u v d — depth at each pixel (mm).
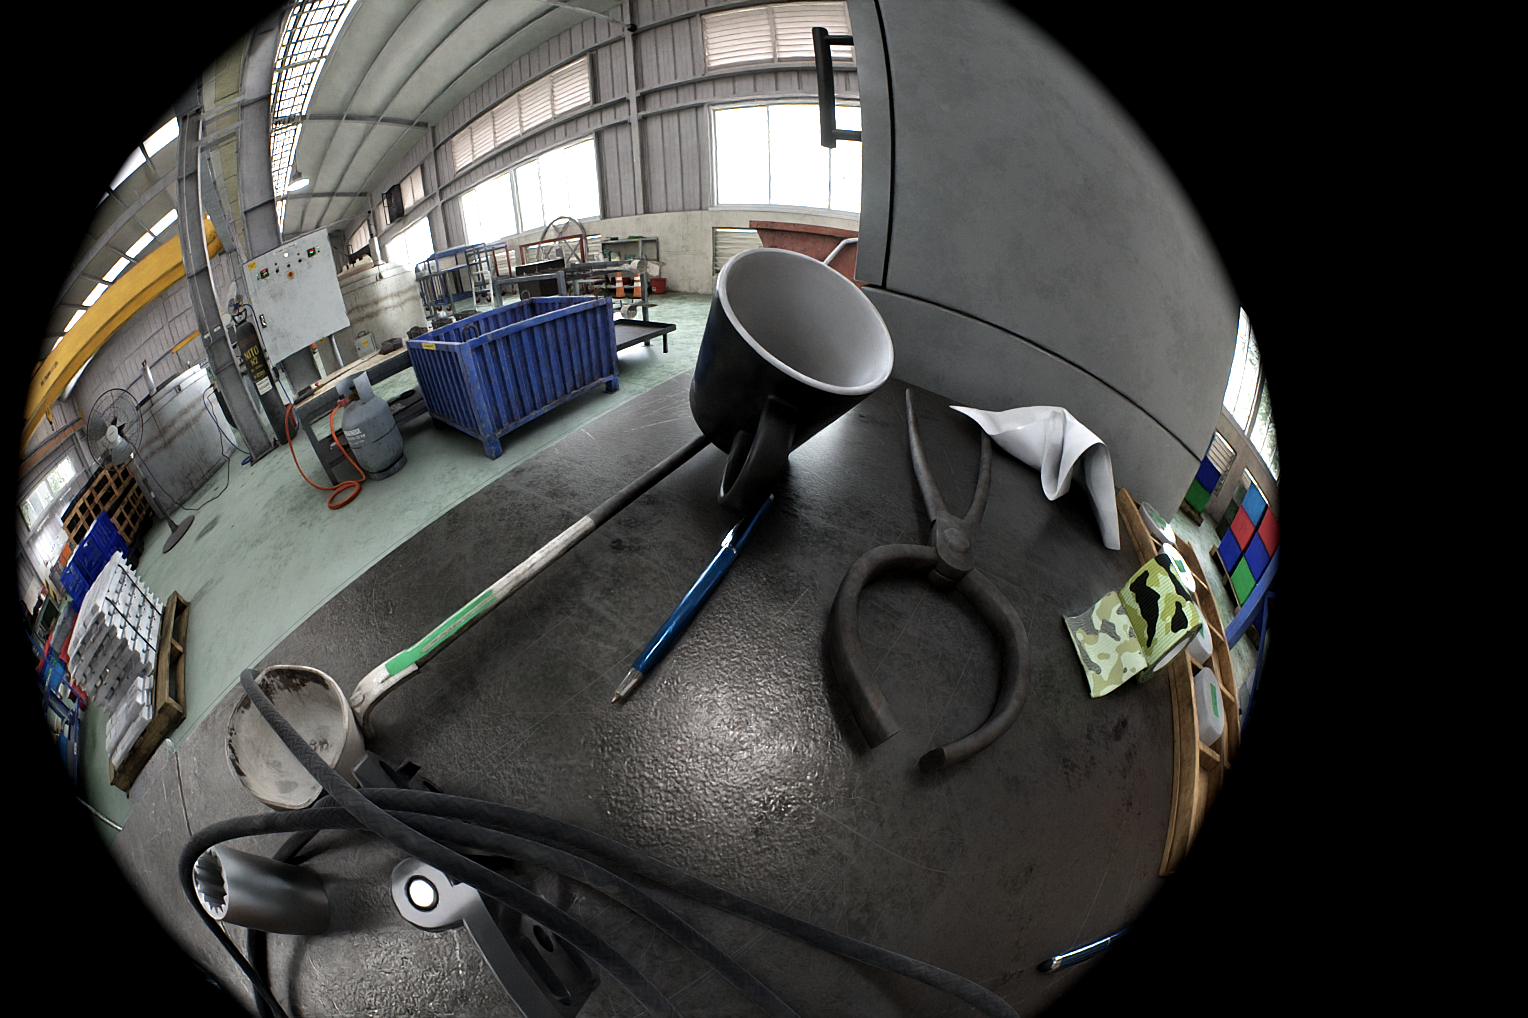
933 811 76
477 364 1531
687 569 164
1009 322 250
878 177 251
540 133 4891
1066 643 104
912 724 101
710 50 2448
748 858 79
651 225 5127
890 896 59
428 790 83
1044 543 153
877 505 189
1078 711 78
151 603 772
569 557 174
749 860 78
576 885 75
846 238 1486
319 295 2130
